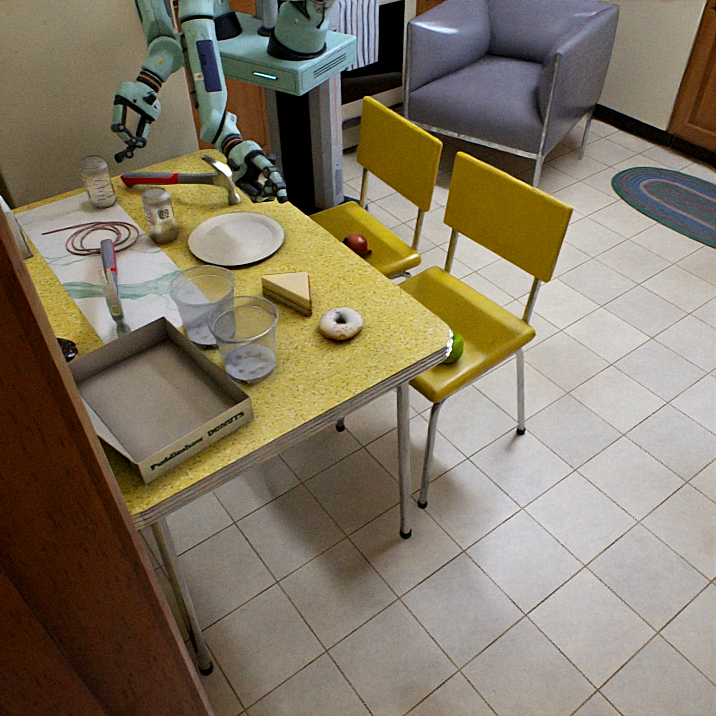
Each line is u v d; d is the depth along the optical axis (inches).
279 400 50.25
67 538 12.53
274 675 64.70
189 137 110.18
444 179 132.00
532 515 77.17
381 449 84.23
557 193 127.83
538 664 65.20
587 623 68.06
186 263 62.76
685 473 81.17
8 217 60.36
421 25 113.99
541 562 72.94
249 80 81.39
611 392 90.82
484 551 73.95
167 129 107.18
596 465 82.15
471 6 122.21
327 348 54.27
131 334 52.60
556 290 106.71
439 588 70.91
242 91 118.13
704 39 122.35
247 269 62.00
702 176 131.88
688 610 68.93
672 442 84.59
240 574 72.27
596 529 75.79
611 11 115.49
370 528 76.16
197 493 45.66
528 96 114.57
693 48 125.85
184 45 63.28
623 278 108.77
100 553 13.31
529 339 72.22
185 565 73.09
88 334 55.76
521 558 73.30
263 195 61.03
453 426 86.80
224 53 81.01
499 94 114.92
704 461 82.43
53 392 10.85
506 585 71.08
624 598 69.92
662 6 126.25
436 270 79.90
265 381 51.68
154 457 44.03
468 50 122.25
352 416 88.19
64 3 89.04
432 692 63.44
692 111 129.96
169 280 60.87
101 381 51.76
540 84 109.02
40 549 12.27
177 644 17.40
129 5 93.88
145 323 56.64
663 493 79.15
